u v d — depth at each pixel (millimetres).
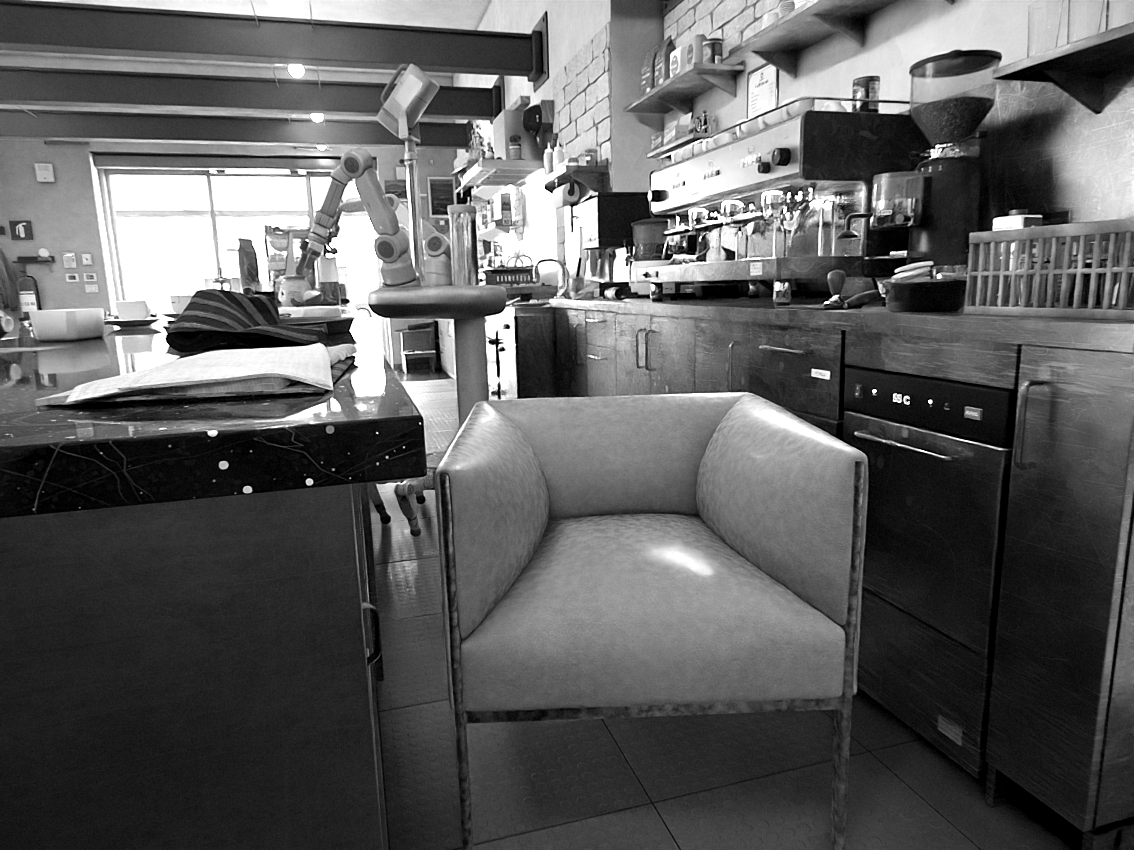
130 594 392
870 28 2429
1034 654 1252
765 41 2658
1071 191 1799
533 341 4018
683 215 2931
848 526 1180
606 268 4112
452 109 6231
